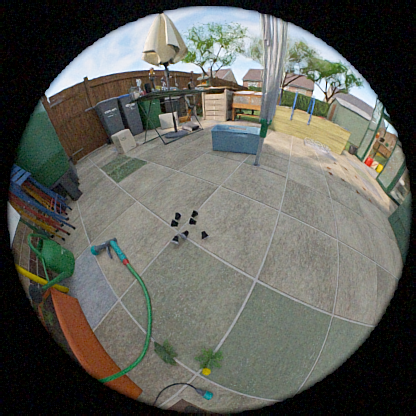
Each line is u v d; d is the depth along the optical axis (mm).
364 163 1652
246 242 571
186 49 874
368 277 309
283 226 618
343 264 416
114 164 1329
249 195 793
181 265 507
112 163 1368
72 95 941
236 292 423
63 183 699
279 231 599
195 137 1749
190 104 3648
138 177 1021
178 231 632
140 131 2549
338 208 683
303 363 172
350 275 364
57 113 884
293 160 1190
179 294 423
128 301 385
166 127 2519
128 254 534
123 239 592
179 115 3320
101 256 515
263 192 811
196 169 1042
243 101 2511
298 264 470
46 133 367
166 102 2701
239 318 354
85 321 261
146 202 785
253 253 531
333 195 784
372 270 321
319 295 354
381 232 461
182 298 413
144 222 671
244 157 1191
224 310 379
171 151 1398
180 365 232
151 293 419
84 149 1884
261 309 368
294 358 202
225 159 1160
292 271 453
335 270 408
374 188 908
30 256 239
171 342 294
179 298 412
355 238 497
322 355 162
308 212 675
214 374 208
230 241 579
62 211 686
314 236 556
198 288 440
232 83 5174
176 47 754
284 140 1739
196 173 996
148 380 161
